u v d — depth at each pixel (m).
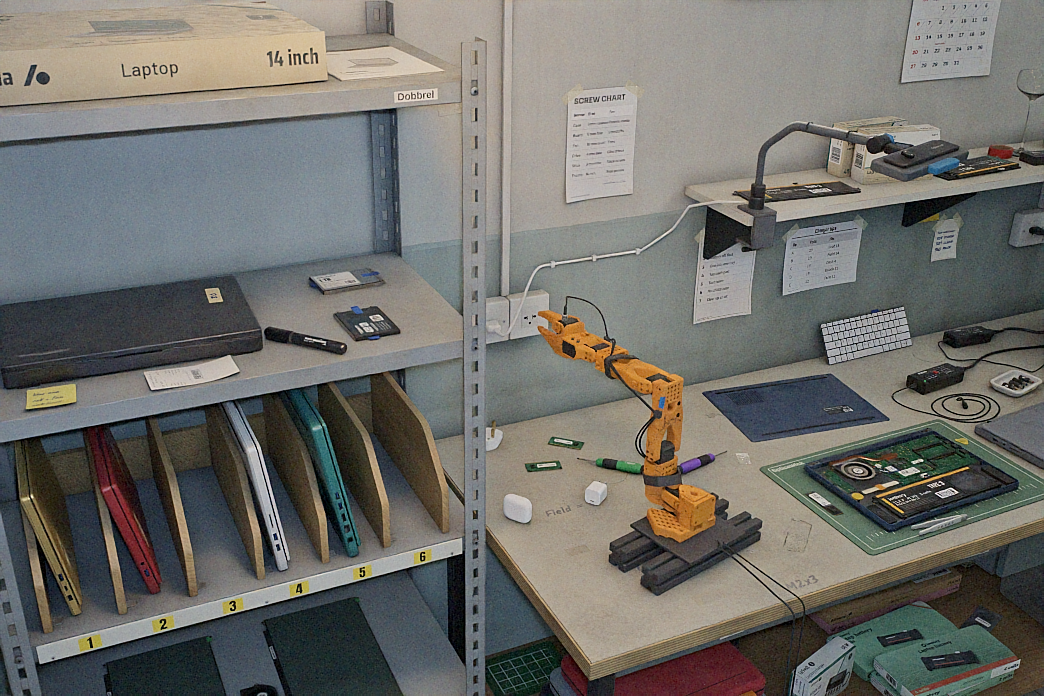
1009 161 2.335
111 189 1.710
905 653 2.298
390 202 1.908
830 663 2.193
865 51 2.248
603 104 2.029
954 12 2.306
